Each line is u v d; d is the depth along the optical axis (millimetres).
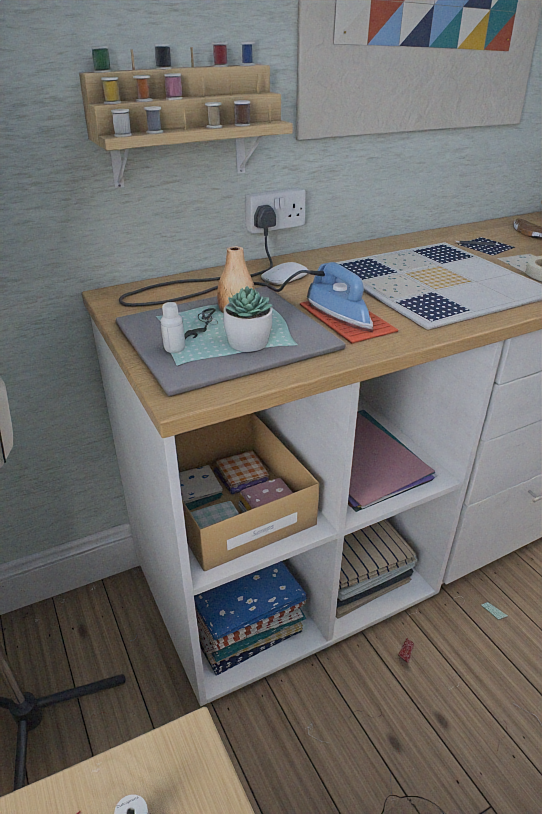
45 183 1125
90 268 1253
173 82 1055
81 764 591
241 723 1350
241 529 1138
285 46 1199
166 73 1077
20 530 1514
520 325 1108
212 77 1119
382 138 1418
